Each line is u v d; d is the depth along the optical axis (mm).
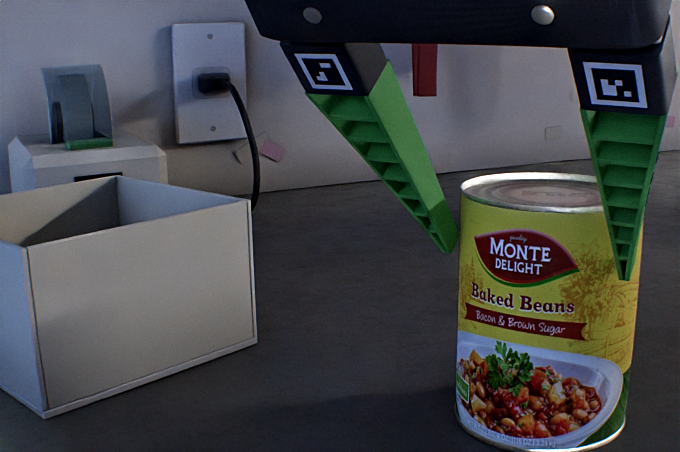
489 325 311
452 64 930
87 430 333
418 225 698
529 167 994
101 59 743
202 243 396
